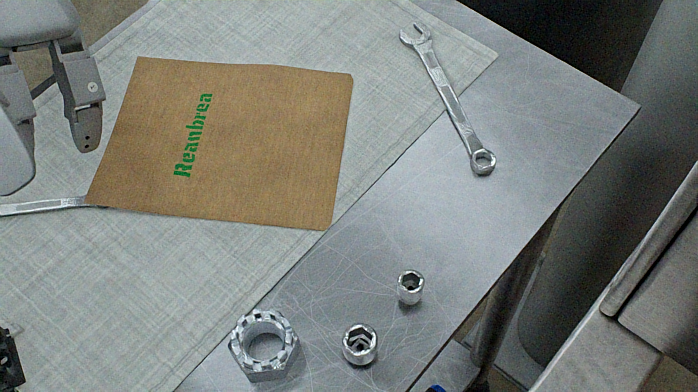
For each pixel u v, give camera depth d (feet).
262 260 2.039
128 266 2.045
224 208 2.117
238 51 2.402
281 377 1.872
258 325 1.892
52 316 1.981
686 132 2.578
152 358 1.917
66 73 1.966
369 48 2.395
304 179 2.159
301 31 2.432
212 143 2.217
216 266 2.036
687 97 2.465
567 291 3.900
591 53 3.299
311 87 2.316
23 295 2.001
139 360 1.916
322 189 2.140
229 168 2.182
